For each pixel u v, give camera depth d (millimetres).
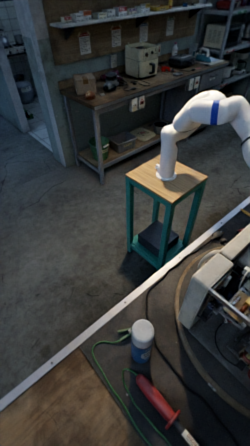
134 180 1453
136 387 643
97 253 2074
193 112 962
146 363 683
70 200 2572
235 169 2897
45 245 2149
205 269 539
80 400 630
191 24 3042
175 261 921
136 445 567
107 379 658
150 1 2524
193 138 3460
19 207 2514
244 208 1117
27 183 2803
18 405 625
